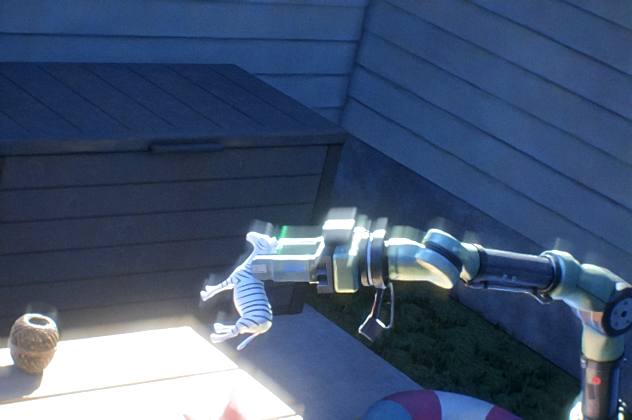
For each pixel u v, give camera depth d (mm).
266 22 4964
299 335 4459
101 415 2244
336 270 1913
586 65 4535
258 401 2393
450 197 4969
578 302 2072
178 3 4725
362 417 3858
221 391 2395
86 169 3907
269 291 4486
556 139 4634
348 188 5326
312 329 4516
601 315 2088
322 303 4721
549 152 4653
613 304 2087
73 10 4502
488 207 4846
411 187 5098
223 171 4191
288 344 4387
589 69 4527
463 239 4937
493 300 4856
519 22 4710
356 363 4374
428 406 3945
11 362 2328
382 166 5195
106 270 4079
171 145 4015
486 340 4746
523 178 4735
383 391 4250
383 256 1928
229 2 4845
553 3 4615
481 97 4849
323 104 5259
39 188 3840
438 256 1905
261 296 1952
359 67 5255
